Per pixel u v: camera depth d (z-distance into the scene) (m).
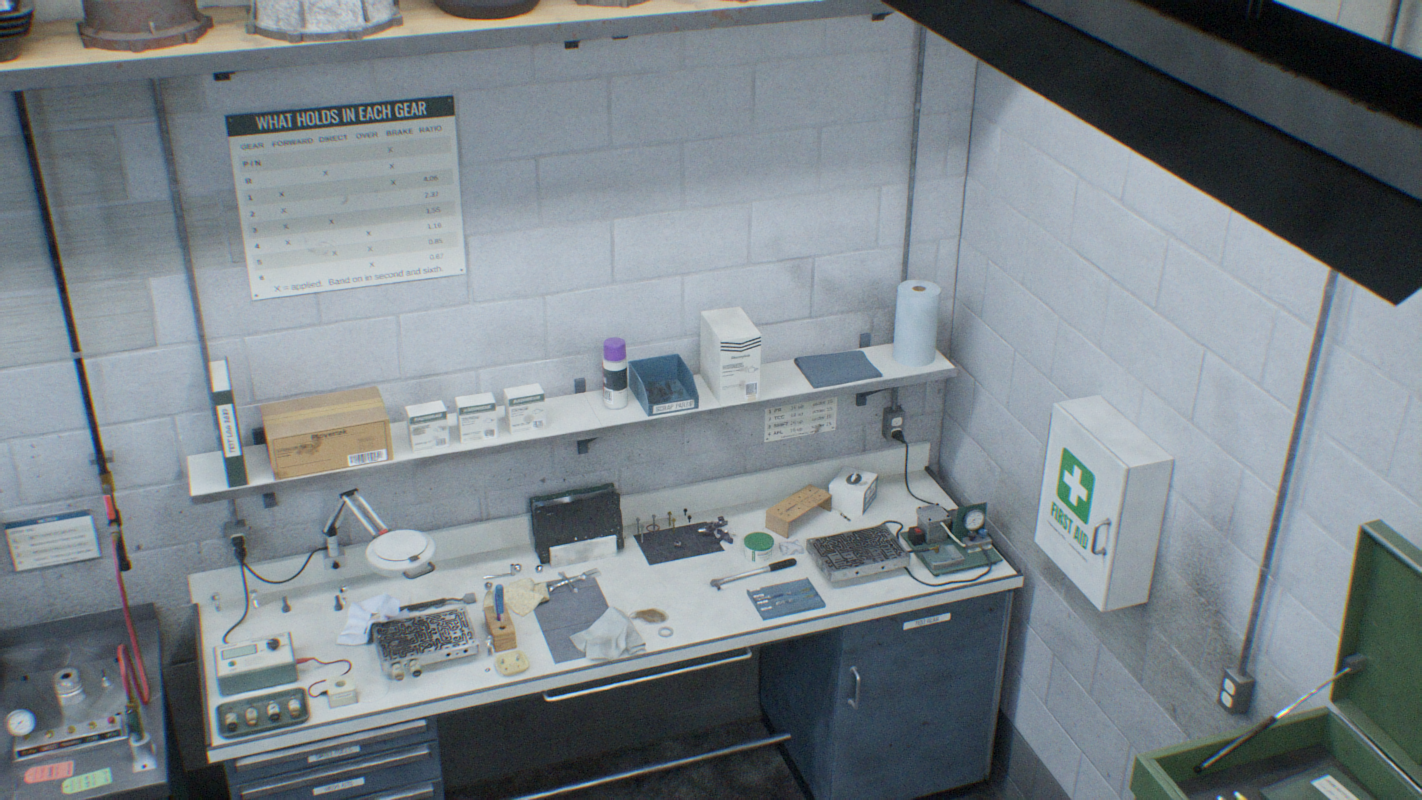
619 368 4.236
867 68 4.238
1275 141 1.080
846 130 4.309
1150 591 3.932
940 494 4.849
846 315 4.613
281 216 3.874
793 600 4.347
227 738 3.825
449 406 4.303
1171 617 3.859
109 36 3.182
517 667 4.083
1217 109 1.138
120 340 3.892
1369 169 1.009
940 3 1.461
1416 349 2.913
